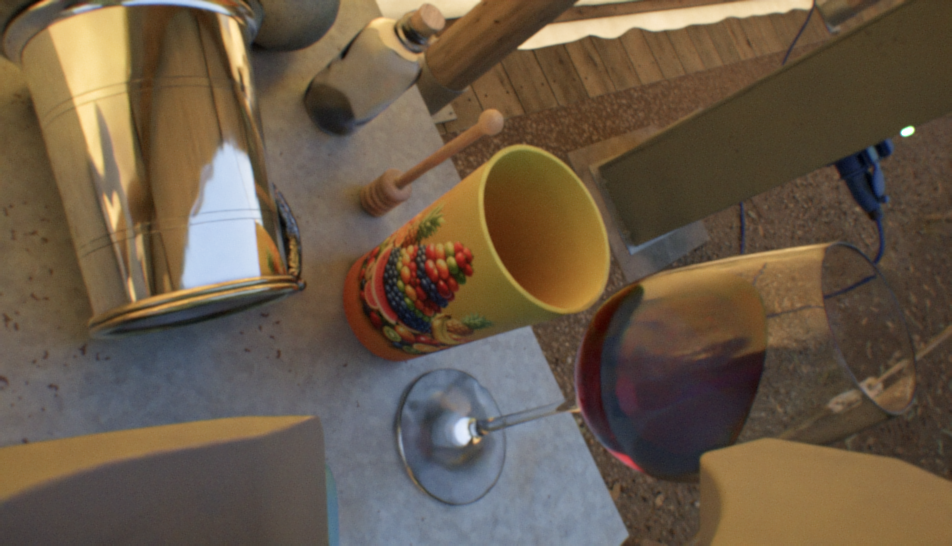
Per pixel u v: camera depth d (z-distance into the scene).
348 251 0.433
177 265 0.286
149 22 0.292
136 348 0.343
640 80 2.234
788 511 0.051
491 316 0.349
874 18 1.443
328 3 0.414
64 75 0.290
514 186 0.388
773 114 1.613
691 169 1.768
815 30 3.285
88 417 0.322
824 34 3.340
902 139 3.524
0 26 0.298
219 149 0.300
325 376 0.398
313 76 0.459
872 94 1.480
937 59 1.395
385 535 0.389
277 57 0.447
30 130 0.346
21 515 0.055
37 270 0.328
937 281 3.203
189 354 0.357
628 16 2.308
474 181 0.339
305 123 0.444
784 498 0.054
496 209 0.404
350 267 0.430
